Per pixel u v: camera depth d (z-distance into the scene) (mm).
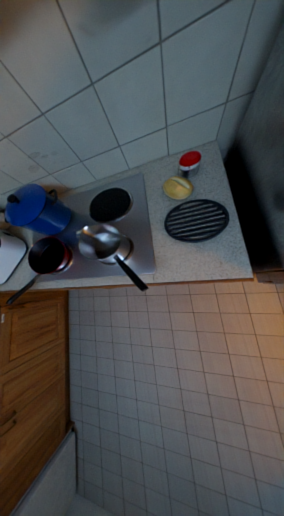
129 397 1263
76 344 1527
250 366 1014
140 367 1269
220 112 374
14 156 465
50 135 407
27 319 1128
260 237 361
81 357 1484
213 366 1088
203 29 248
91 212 549
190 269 411
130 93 326
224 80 314
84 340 1501
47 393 1187
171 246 440
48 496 1027
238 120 396
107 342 1410
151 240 459
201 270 401
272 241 321
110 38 251
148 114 369
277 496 880
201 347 1133
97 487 1244
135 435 1202
